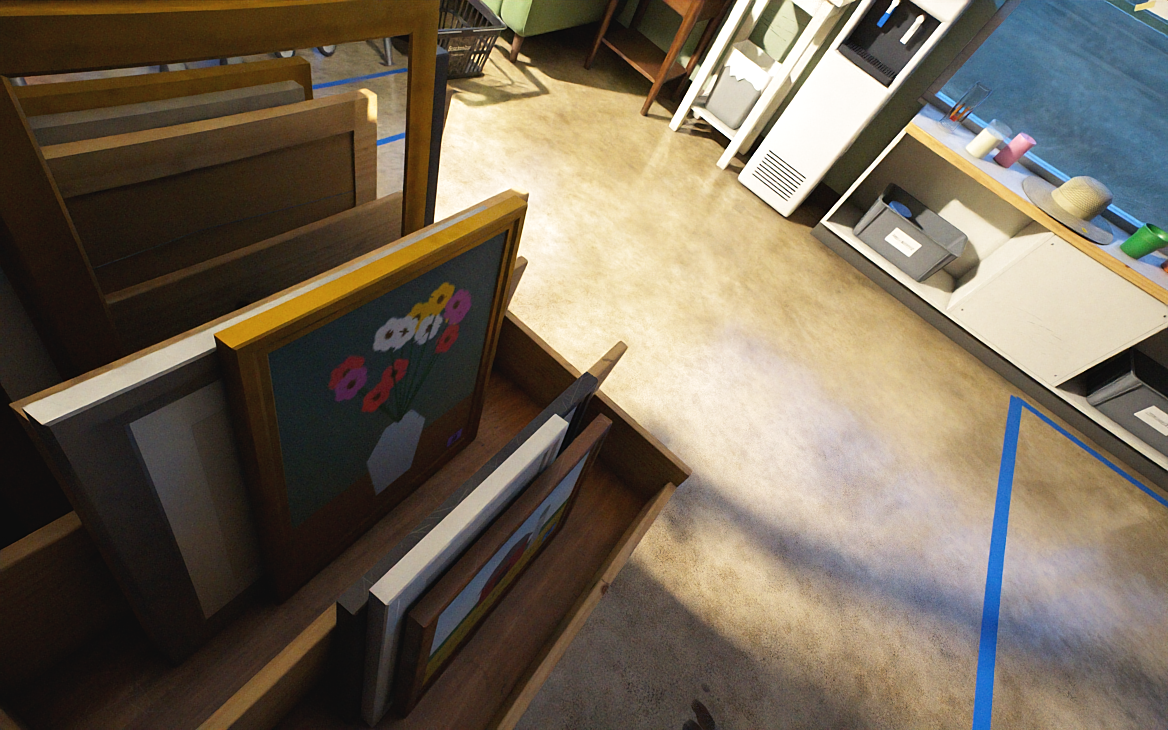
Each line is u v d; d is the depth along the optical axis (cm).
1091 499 246.7
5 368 58.7
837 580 173.3
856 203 303.5
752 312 235.7
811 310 252.9
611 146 268.2
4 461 63.3
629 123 287.2
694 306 223.5
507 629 90.5
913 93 271.8
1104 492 253.1
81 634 70.2
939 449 229.2
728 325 224.7
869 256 279.5
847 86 250.6
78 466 46.0
